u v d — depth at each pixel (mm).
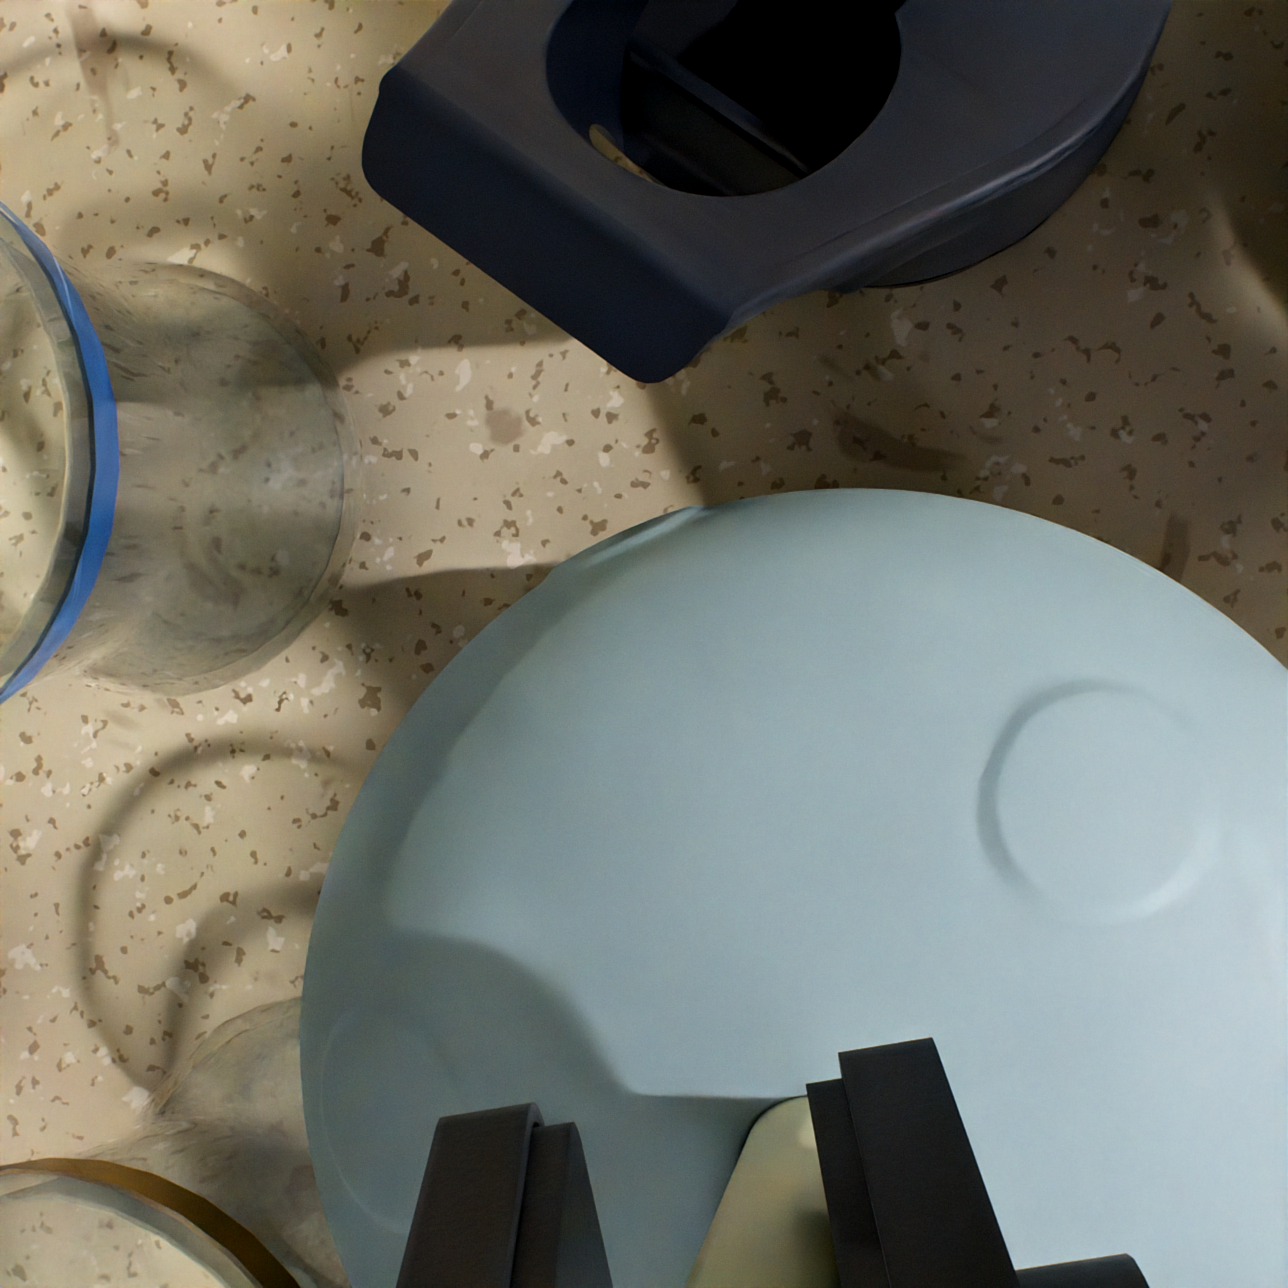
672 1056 109
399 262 205
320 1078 125
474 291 203
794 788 108
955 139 133
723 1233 88
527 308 202
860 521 118
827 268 124
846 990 106
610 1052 110
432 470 206
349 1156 122
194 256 211
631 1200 110
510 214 121
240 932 216
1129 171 186
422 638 208
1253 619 186
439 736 122
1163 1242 104
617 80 150
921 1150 76
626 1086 110
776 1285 80
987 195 132
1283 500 184
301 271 208
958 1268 67
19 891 223
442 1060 115
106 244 214
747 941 108
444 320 204
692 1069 108
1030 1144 104
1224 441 185
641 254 119
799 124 191
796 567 115
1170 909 105
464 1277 73
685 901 109
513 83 125
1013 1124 104
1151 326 186
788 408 196
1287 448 184
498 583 205
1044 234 188
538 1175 82
